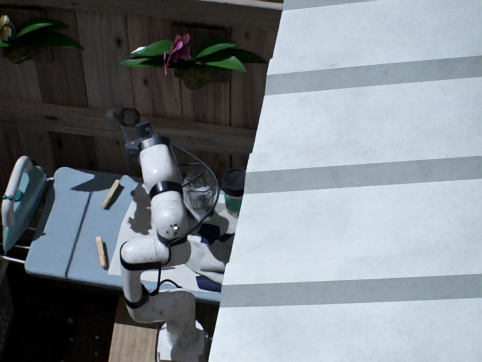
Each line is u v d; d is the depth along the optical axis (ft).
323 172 5.453
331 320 4.979
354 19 6.178
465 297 4.833
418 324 4.826
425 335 4.780
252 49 10.008
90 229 10.527
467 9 5.964
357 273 4.988
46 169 11.888
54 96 10.942
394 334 4.832
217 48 9.713
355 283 4.975
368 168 5.378
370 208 5.311
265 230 5.421
